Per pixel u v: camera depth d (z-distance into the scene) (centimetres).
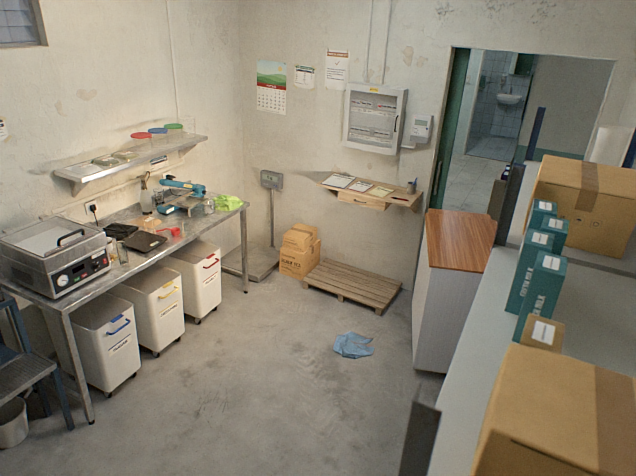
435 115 339.1
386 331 357.7
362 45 343.3
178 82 339.2
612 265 135.6
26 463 245.2
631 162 206.9
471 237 308.2
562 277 91.5
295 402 290.8
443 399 86.5
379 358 330.3
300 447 261.9
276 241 460.2
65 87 262.3
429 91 334.3
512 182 134.5
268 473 246.8
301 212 431.4
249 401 289.8
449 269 272.0
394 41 331.6
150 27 304.7
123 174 314.7
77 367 248.2
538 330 75.4
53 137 263.3
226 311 370.4
